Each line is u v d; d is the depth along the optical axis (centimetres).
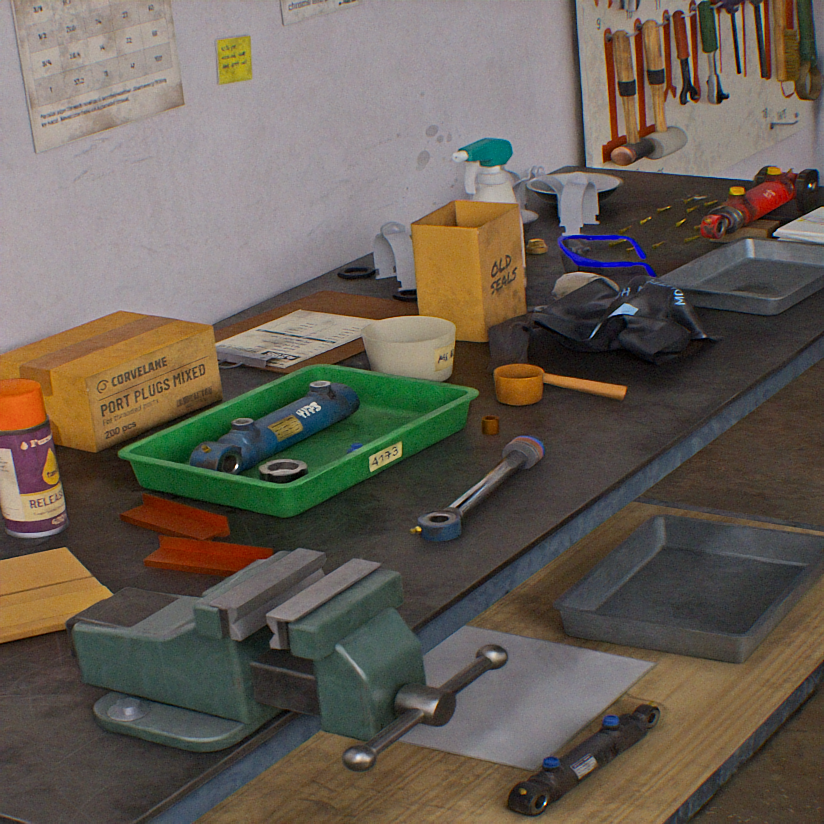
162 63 271.7
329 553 209.4
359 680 163.5
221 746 172.3
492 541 209.2
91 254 269.5
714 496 411.6
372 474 227.3
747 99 422.1
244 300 299.4
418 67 323.3
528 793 272.1
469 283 265.5
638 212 325.8
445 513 211.8
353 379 248.0
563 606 320.2
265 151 295.4
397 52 317.4
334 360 266.0
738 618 324.0
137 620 177.7
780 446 434.2
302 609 163.0
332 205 312.3
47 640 195.2
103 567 210.3
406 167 326.8
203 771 169.6
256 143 293.2
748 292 280.8
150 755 172.8
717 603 329.6
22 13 247.8
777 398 461.6
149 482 228.0
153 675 176.3
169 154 277.8
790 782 306.0
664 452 230.5
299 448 237.0
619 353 261.3
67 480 233.9
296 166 302.4
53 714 181.0
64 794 167.6
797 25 436.6
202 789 171.8
